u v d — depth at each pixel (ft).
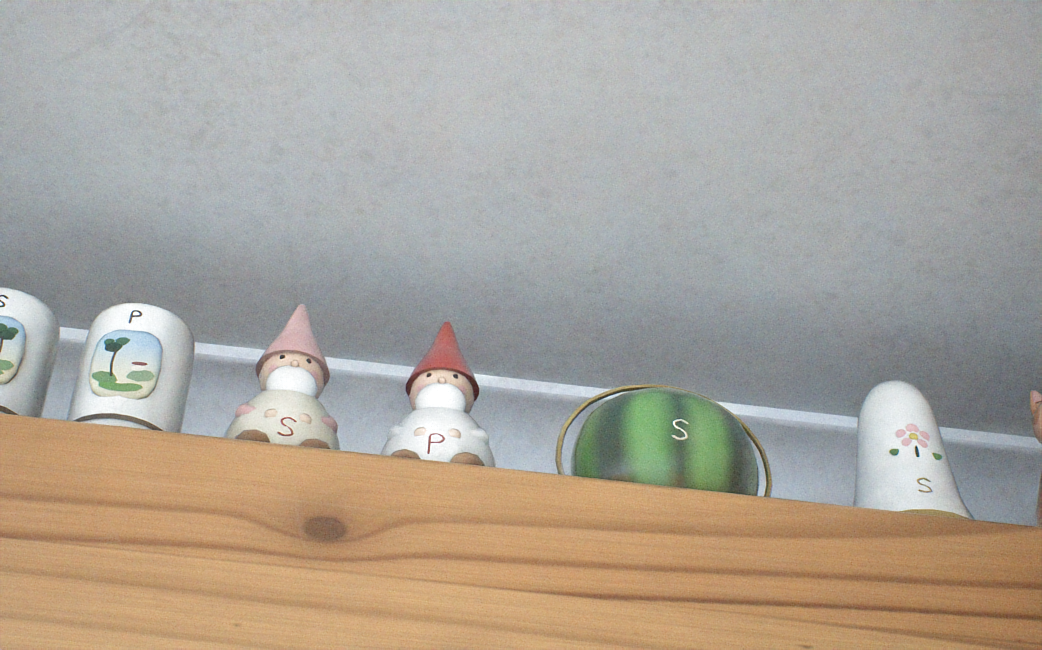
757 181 1.927
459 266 2.059
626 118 1.860
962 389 2.209
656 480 1.789
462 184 1.949
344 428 2.249
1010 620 1.710
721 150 1.892
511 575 1.664
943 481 1.854
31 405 1.772
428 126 1.880
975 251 2.004
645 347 2.166
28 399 1.769
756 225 1.984
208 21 1.775
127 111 1.879
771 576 1.704
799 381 2.209
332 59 1.809
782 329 2.129
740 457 1.833
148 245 2.051
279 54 1.807
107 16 1.775
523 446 2.268
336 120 1.878
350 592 1.628
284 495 1.684
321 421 1.795
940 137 1.864
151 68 1.829
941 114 1.838
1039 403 1.987
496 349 2.181
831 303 2.086
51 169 1.955
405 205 1.980
